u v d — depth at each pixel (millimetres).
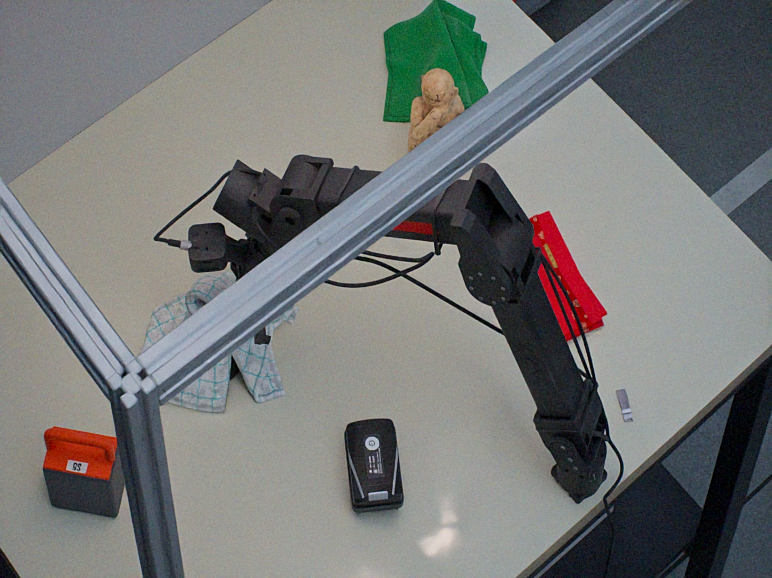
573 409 2218
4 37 2401
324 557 2285
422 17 2701
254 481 2340
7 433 2370
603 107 2670
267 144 2625
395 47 2706
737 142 3713
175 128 2639
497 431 2383
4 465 2345
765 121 3744
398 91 2675
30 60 2465
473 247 2037
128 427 1437
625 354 2447
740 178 3664
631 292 2500
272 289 1473
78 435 2230
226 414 2391
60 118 2583
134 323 2463
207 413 2392
